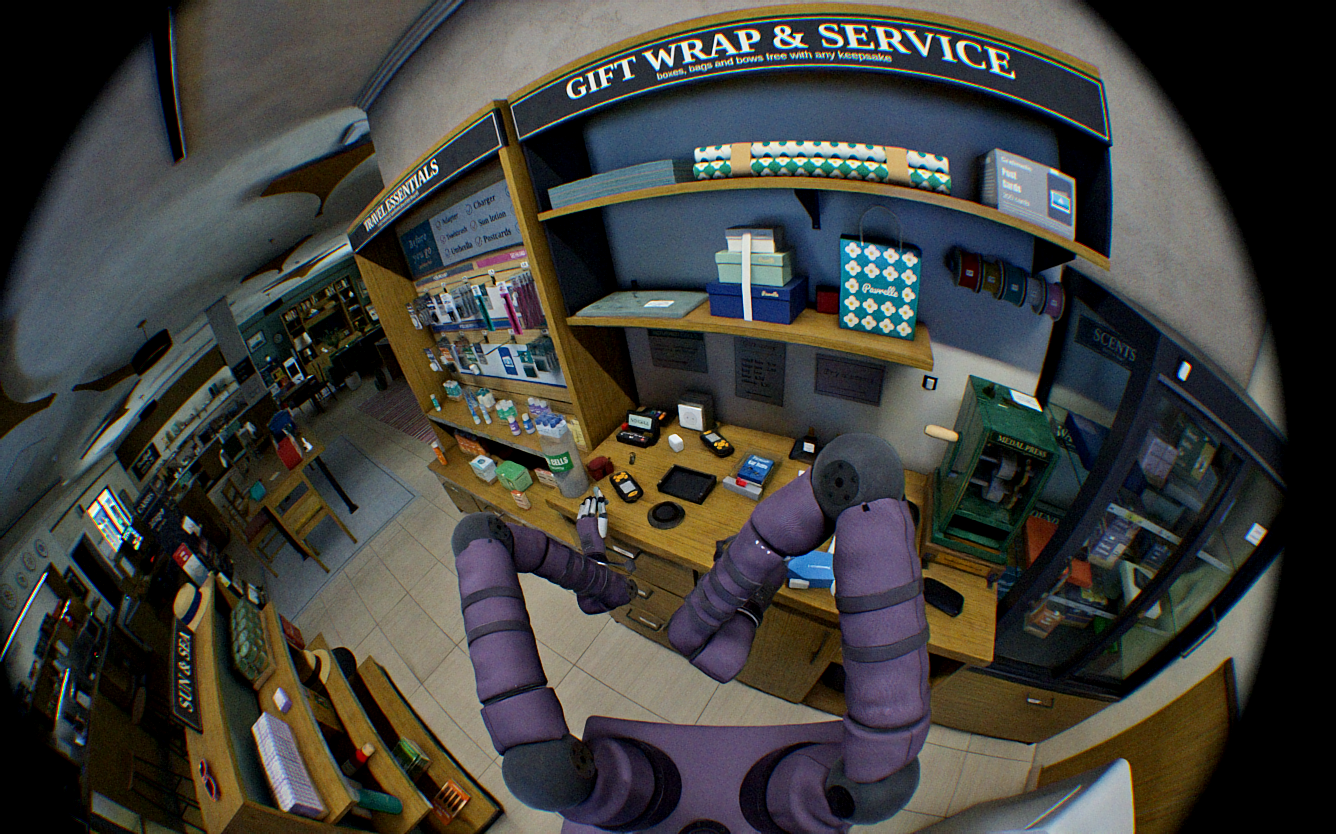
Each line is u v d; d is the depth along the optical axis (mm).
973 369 654
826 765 333
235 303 3465
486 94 823
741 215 789
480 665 406
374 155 1929
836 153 435
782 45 291
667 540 957
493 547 523
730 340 1065
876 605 275
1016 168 212
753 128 601
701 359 1168
